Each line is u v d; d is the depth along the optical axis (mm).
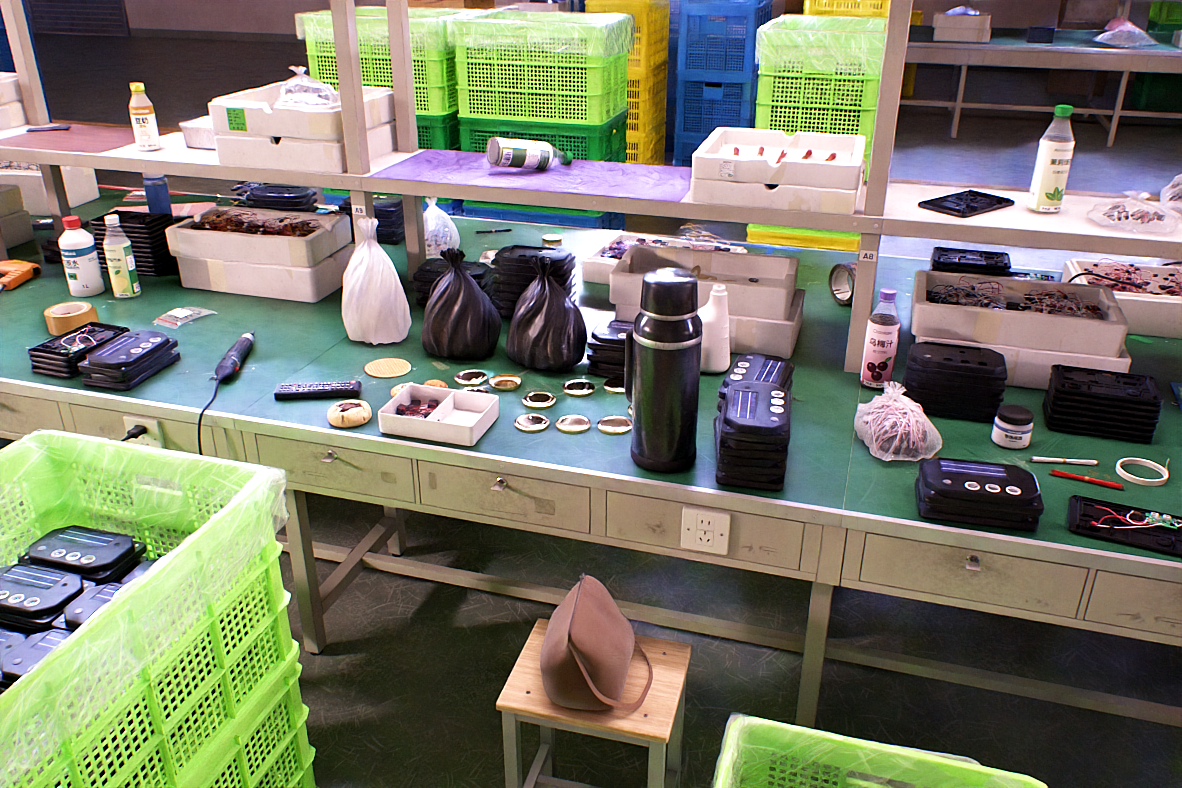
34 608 1618
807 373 2181
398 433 1911
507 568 2784
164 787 1554
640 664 1769
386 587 2703
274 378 2151
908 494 1724
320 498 3117
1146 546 1571
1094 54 7696
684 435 1761
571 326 2139
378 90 2512
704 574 2760
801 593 2684
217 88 10565
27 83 2831
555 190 2213
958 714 2277
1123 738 2211
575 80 4283
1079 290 2219
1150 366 2220
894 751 1585
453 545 2885
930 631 2542
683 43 6138
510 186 2245
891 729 2234
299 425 1951
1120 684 2367
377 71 4587
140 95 2526
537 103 4376
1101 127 8702
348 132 2306
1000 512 1620
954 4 11705
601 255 2776
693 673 2398
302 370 2190
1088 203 2128
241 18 14499
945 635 2528
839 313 2513
